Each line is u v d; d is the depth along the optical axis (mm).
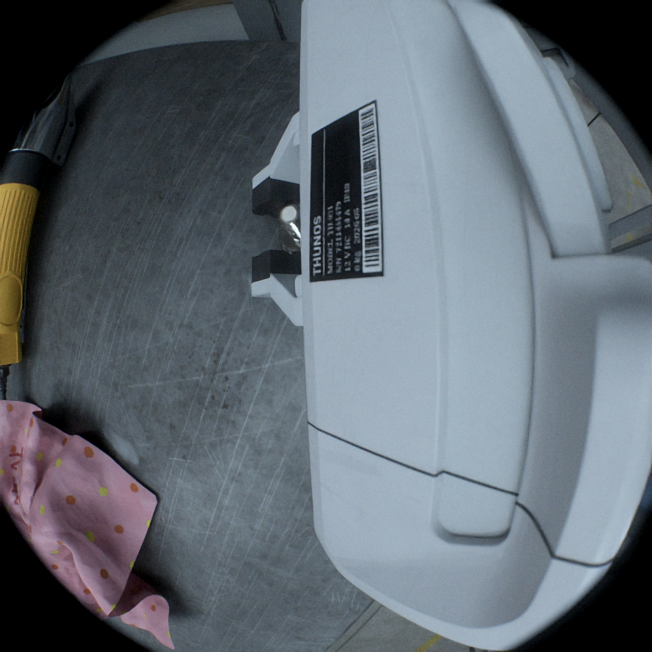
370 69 54
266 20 156
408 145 50
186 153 139
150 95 144
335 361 68
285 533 132
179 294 138
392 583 53
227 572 135
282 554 132
